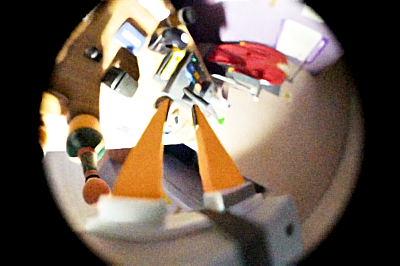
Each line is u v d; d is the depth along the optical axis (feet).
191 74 1.341
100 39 0.242
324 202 1.110
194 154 13.850
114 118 0.746
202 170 0.202
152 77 0.951
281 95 2.379
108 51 0.368
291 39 1.299
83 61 0.229
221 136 3.069
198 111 0.288
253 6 0.963
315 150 1.787
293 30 0.975
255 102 2.719
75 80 0.240
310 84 1.860
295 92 2.161
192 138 3.123
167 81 1.112
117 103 0.714
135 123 1.044
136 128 1.090
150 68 0.856
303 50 1.310
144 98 1.008
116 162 3.103
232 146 2.923
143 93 0.960
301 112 2.085
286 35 1.296
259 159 2.584
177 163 6.672
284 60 1.904
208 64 3.349
